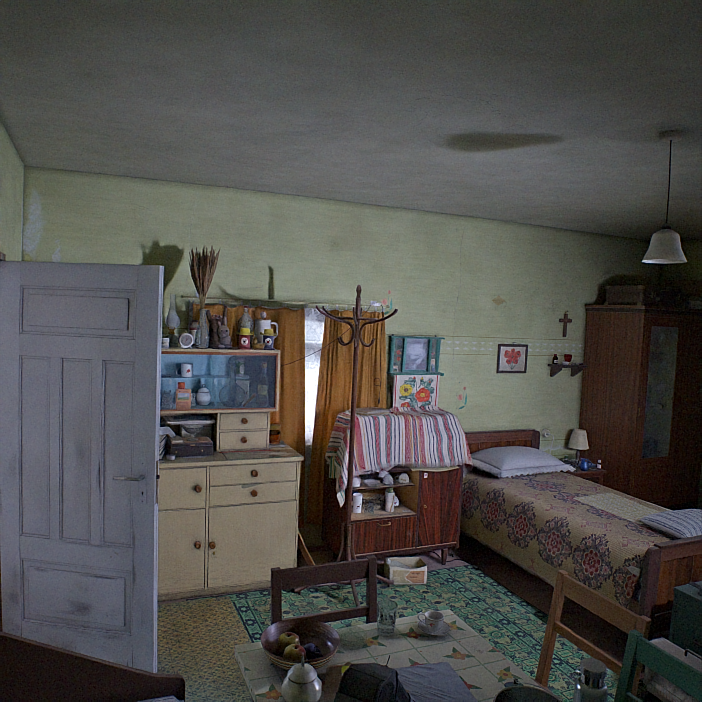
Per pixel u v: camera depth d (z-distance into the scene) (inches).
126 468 107.79
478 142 106.19
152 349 105.63
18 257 134.16
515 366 197.16
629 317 189.93
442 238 183.34
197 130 106.24
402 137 105.53
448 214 183.53
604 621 138.64
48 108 95.84
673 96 78.83
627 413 189.99
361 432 155.66
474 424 192.94
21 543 110.73
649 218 171.88
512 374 197.26
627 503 155.79
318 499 172.49
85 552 109.35
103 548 108.90
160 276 105.17
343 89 83.59
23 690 72.87
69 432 108.62
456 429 168.41
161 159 128.78
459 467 166.78
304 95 86.63
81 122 103.23
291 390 165.70
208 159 127.42
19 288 107.78
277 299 164.93
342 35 66.79
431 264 182.54
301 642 70.87
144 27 66.27
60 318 107.39
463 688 64.02
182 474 138.60
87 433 108.23
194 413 155.59
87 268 106.13
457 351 188.40
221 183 152.20
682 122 88.81
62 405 108.47
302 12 61.79
